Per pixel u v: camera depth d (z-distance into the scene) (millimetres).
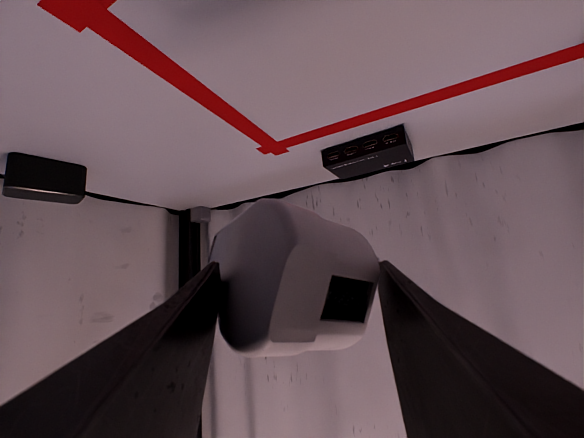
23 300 329
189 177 380
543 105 264
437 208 368
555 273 305
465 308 336
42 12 141
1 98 201
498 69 209
